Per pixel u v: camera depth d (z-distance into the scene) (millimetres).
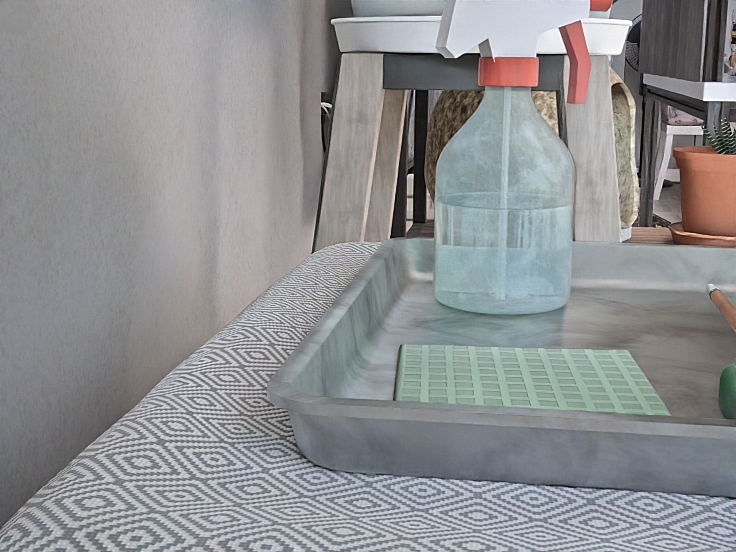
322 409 383
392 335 591
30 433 670
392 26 1014
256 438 436
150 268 872
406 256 732
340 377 492
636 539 345
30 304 663
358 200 1045
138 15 826
